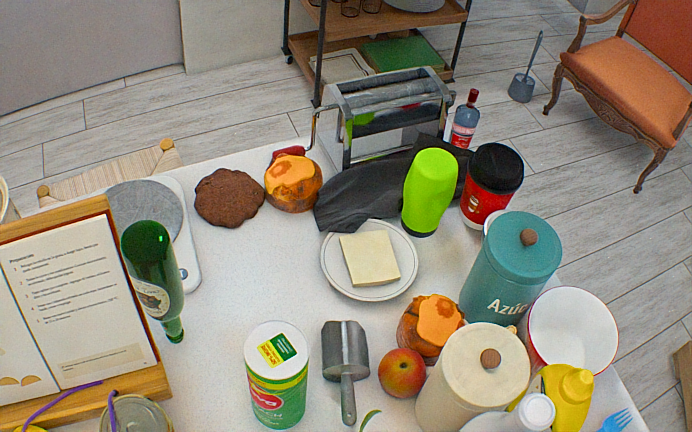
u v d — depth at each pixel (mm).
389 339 780
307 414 702
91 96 2310
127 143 2158
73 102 2282
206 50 2376
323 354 738
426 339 731
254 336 573
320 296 811
